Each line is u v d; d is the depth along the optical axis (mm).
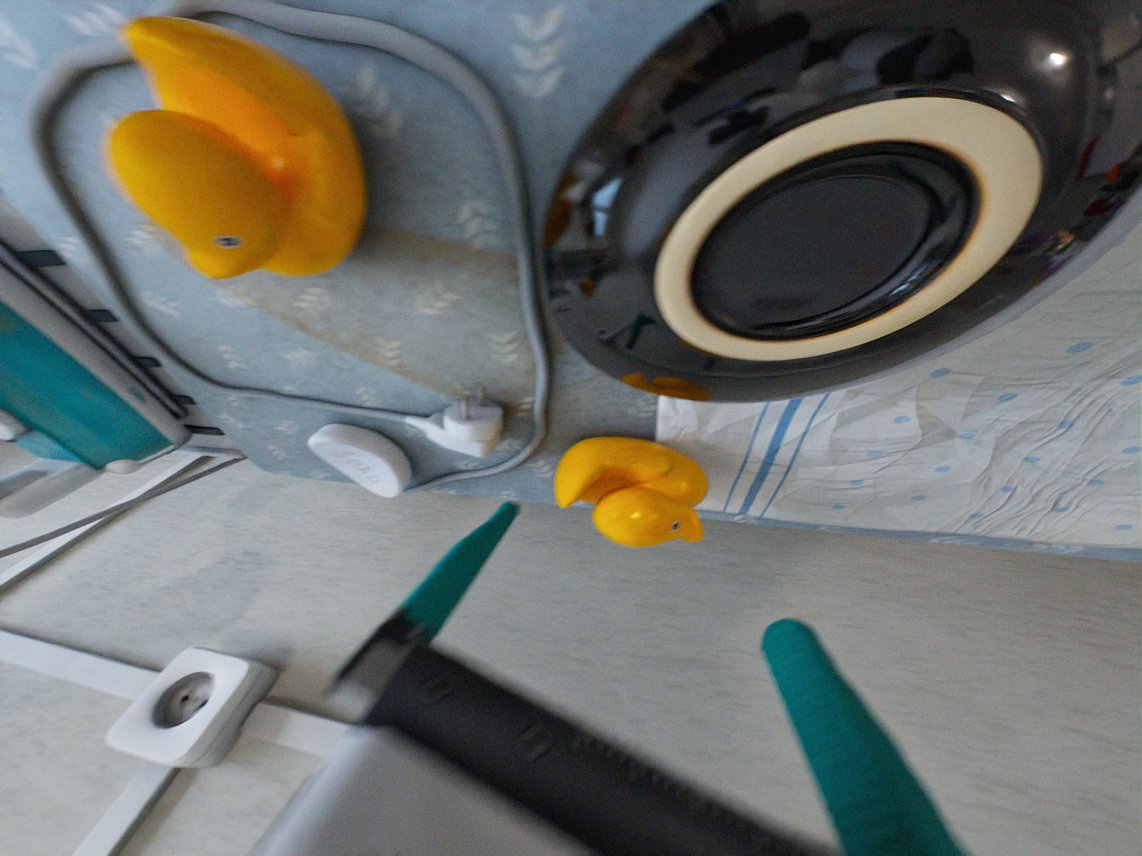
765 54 77
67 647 349
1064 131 72
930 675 279
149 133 96
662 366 134
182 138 98
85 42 142
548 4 112
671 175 92
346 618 354
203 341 252
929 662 287
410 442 290
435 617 90
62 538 466
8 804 253
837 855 208
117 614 376
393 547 426
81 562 441
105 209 193
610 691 286
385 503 493
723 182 85
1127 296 134
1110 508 203
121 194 185
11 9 139
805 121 77
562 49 118
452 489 329
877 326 99
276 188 127
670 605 342
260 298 215
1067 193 78
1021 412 173
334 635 340
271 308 219
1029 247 86
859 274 97
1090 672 274
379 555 418
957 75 70
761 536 402
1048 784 226
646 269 108
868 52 72
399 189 158
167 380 325
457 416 220
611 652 310
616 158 97
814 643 118
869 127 74
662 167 92
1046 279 94
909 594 334
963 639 299
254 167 111
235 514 496
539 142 137
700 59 82
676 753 251
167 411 335
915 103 70
